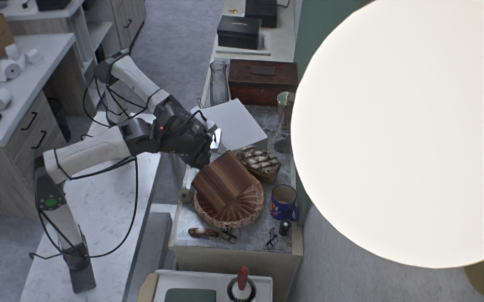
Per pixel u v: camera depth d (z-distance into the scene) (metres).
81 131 2.673
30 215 2.158
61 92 2.592
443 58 0.105
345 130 0.123
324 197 0.145
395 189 0.116
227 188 1.092
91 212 1.237
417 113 0.108
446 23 0.109
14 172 1.813
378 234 0.133
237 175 1.120
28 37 2.175
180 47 3.440
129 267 1.117
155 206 2.101
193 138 0.955
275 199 1.221
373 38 0.121
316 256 0.926
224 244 1.130
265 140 1.341
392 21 0.120
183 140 0.921
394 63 0.113
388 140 0.113
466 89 0.102
